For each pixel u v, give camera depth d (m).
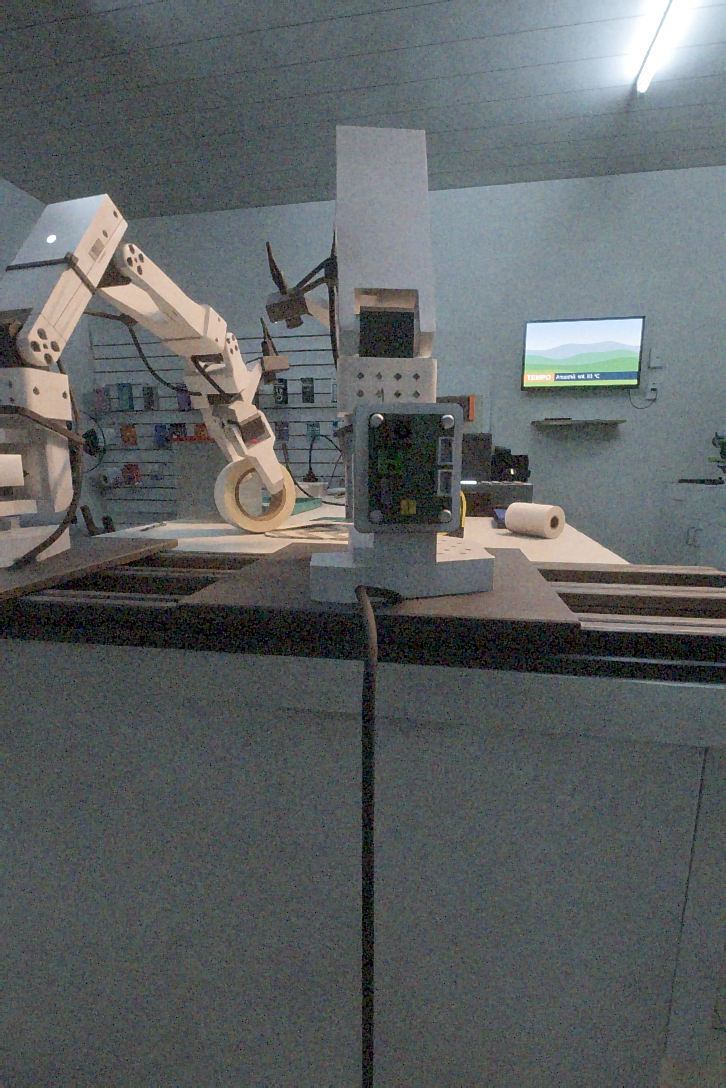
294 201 3.461
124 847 0.263
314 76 2.327
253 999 0.265
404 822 0.230
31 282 0.320
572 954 0.226
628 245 3.169
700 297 3.146
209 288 3.702
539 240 3.256
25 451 0.318
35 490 0.321
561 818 0.215
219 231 3.618
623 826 0.211
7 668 0.250
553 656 0.200
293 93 2.436
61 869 0.274
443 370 3.462
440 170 3.084
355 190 0.283
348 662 0.216
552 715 0.203
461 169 3.073
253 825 0.245
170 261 3.721
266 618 0.201
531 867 0.222
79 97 2.460
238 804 0.245
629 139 2.772
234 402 0.542
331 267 0.292
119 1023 0.286
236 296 3.676
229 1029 0.272
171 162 3.005
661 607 0.245
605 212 3.161
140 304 0.429
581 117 2.597
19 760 0.266
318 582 0.207
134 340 0.456
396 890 0.237
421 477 0.195
